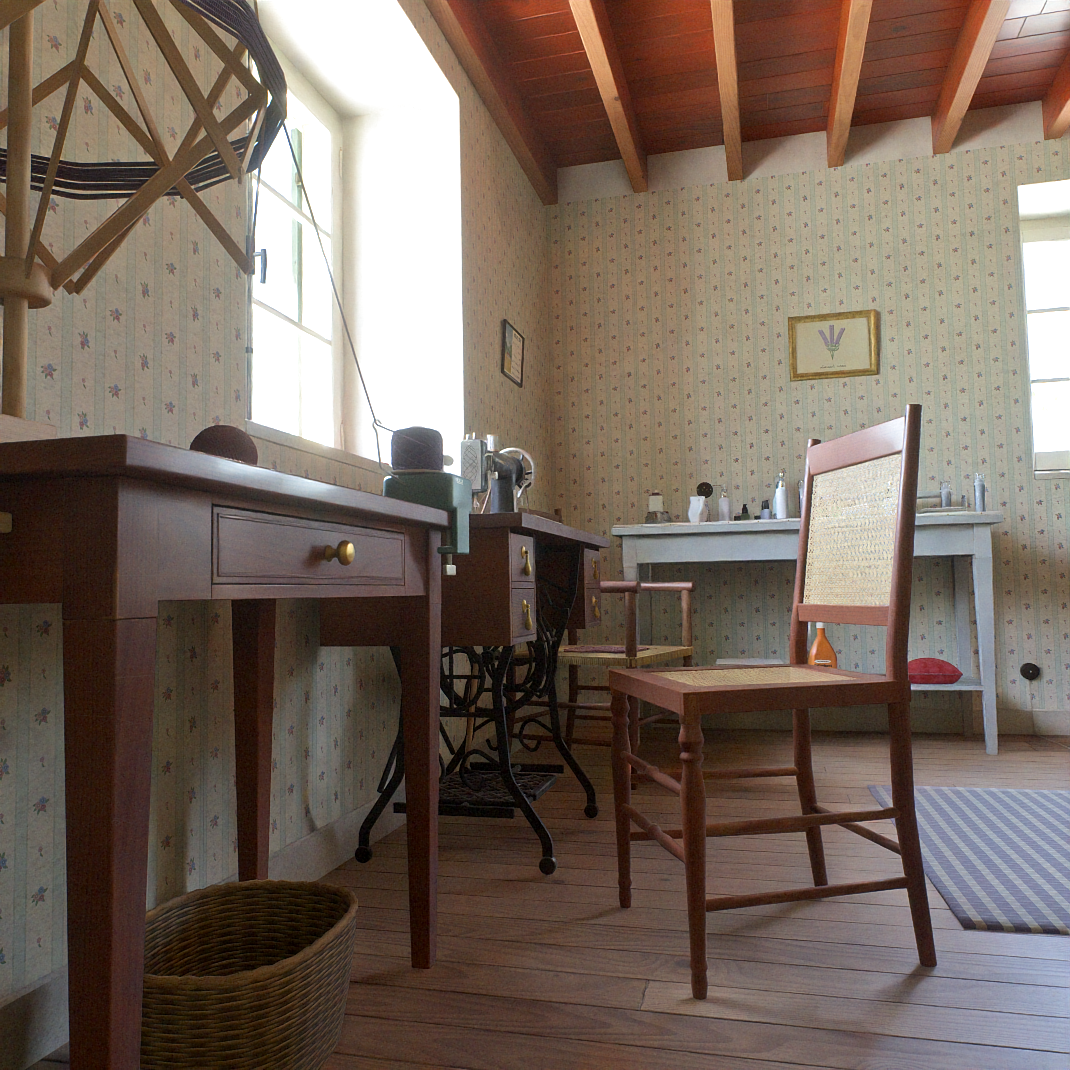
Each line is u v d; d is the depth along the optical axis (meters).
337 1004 1.181
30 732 1.209
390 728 2.345
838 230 3.901
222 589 0.925
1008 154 3.745
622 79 3.431
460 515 1.492
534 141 3.824
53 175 0.771
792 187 3.962
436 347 3.052
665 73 3.481
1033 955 1.459
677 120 3.831
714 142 4.026
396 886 1.863
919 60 3.425
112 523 0.770
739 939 1.547
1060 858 1.947
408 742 1.472
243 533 0.965
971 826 2.220
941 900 1.720
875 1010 1.280
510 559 1.763
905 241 3.828
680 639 3.969
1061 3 3.103
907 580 1.452
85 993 0.756
